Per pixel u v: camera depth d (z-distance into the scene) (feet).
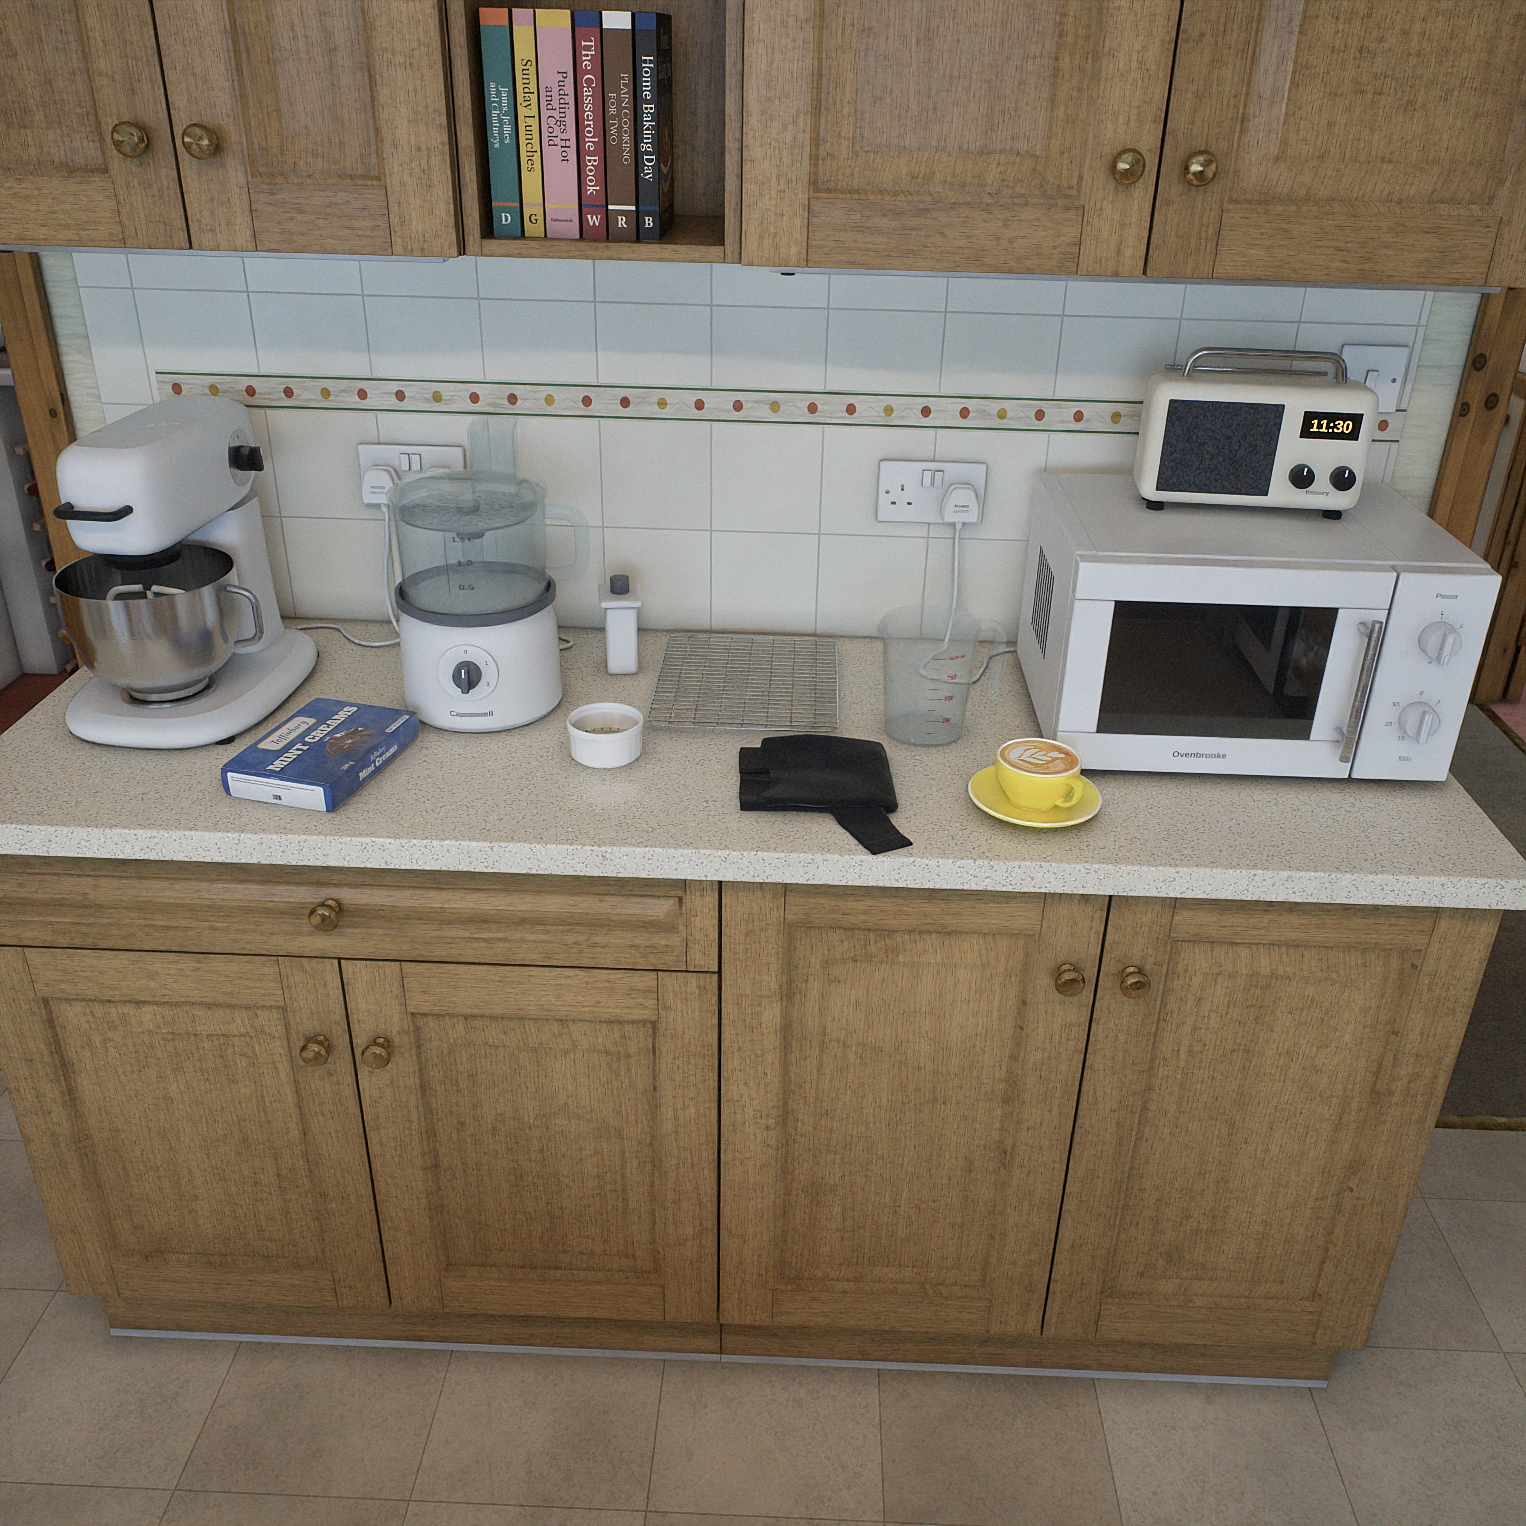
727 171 4.763
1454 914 4.975
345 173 4.770
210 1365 6.402
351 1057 5.447
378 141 4.701
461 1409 6.228
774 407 6.093
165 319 6.005
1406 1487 5.993
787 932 5.114
